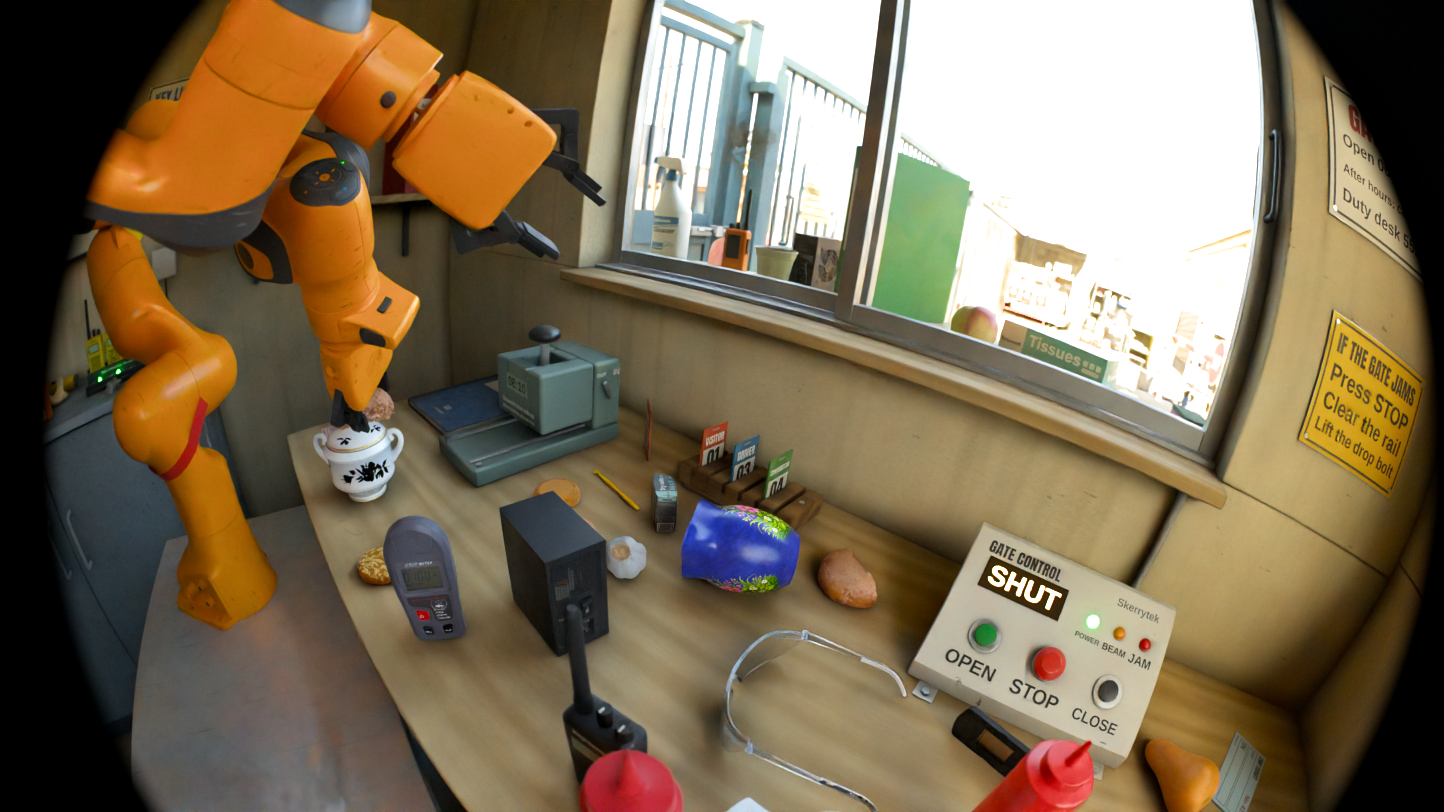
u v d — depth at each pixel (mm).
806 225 3027
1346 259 240
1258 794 257
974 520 668
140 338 292
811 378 772
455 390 972
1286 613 373
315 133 344
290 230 287
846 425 757
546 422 771
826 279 1097
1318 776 211
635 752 223
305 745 352
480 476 700
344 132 226
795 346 773
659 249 1163
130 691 454
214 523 416
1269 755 301
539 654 461
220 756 271
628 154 987
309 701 405
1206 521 454
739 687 466
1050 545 605
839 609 586
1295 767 260
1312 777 224
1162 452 487
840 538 722
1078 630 450
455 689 396
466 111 270
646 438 866
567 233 1034
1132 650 414
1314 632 335
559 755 363
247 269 309
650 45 876
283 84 127
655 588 581
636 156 996
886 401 707
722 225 2550
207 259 772
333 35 130
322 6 111
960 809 344
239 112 116
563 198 1014
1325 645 317
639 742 289
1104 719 383
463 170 299
